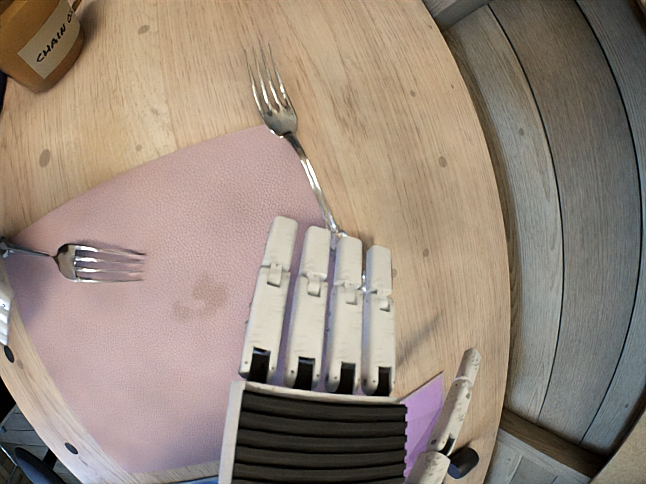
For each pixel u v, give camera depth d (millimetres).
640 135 90
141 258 156
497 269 274
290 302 193
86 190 140
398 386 237
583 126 160
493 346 288
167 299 164
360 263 152
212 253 173
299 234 191
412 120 221
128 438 150
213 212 171
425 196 229
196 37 155
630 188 124
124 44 134
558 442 225
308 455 78
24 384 110
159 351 163
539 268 282
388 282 151
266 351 114
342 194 203
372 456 84
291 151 185
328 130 196
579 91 145
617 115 111
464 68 278
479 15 205
